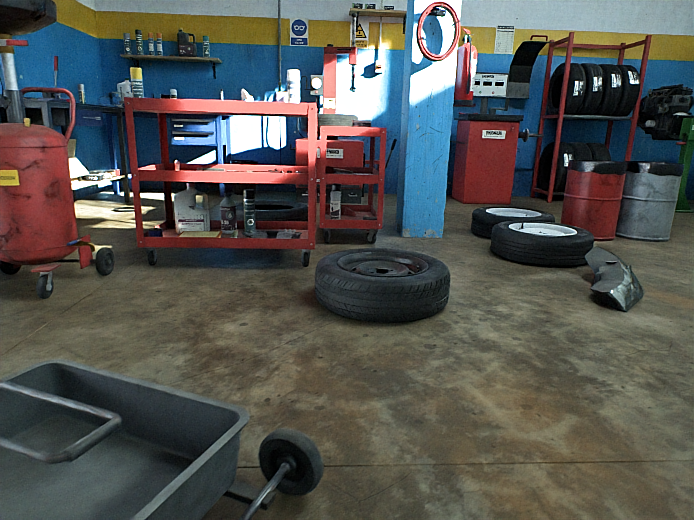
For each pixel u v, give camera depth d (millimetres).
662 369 1551
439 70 3121
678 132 4927
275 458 970
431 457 1099
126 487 872
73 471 908
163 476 901
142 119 5386
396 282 1814
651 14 5400
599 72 5017
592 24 5392
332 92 5207
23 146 1901
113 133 4912
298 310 1969
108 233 3258
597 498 988
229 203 2754
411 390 1382
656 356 1642
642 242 3444
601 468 1078
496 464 1082
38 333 1687
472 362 1562
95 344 1615
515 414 1278
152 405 976
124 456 953
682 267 2799
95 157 5111
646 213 3428
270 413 1252
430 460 1089
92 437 755
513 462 1090
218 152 4982
